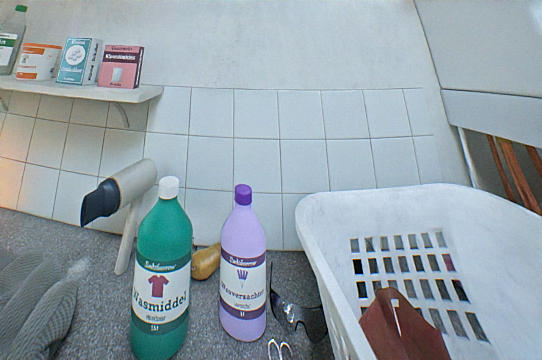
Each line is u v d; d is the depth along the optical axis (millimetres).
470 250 297
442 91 546
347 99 572
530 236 267
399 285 284
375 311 258
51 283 288
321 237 322
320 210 349
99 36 710
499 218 294
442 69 552
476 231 304
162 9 733
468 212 320
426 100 552
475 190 331
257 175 517
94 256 406
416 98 553
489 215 303
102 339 266
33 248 403
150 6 741
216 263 374
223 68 639
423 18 627
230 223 353
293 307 289
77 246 426
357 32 650
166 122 585
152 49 679
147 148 560
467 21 483
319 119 558
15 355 215
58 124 598
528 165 457
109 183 397
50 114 611
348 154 517
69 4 771
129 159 551
